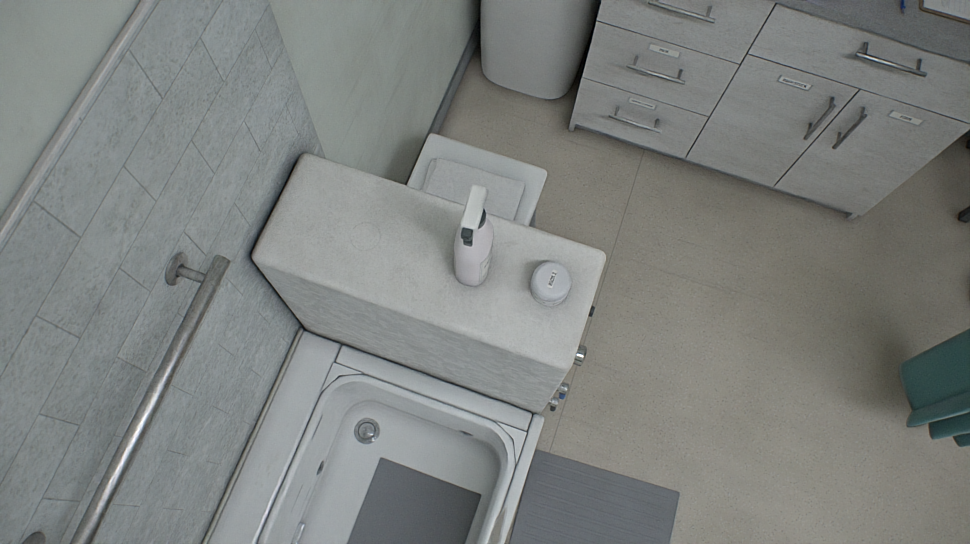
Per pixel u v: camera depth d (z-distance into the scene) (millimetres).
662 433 2130
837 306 2276
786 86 1888
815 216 2384
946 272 2324
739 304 2273
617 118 2211
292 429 1625
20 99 677
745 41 1795
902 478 2095
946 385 1795
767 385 2185
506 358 1277
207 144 1024
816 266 2322
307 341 1696
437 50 2132
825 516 2055
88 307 877
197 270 1121
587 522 2035
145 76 836
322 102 1410
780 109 1977
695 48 1880
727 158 2271
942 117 1788
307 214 1295
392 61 1752
